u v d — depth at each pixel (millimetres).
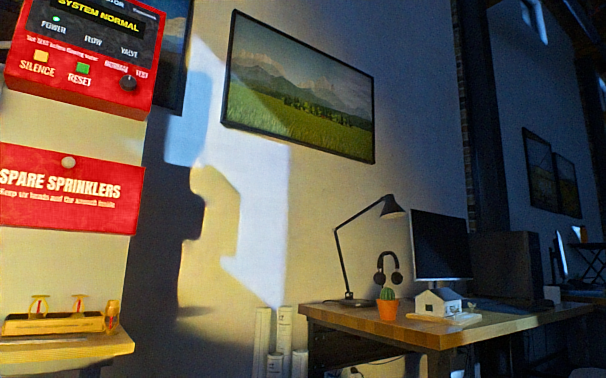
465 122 2812
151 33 836
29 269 686
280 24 1811
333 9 2095
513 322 1257
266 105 1645
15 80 669
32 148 633
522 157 3561
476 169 2743
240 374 1370
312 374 1446
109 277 771
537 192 3611
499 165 2607
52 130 750
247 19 1661
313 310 1448
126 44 796
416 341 1029
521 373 2303
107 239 781
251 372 1400
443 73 2807
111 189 705
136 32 814
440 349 963
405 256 2119
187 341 1270
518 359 2306
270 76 1688
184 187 1362
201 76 1485
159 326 1221
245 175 1537
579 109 5454
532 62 4328
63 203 650
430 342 991
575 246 3776
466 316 1248
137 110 799
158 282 1245
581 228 3754
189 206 1361
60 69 705
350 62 2107
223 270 1402
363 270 1881
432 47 2770
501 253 2137
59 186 650
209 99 1491
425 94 2577
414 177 2312
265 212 1568
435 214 1957
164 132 1349
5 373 633
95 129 803
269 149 1638
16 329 586
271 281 1528
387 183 2128
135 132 857
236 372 1362
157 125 1336
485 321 1227
